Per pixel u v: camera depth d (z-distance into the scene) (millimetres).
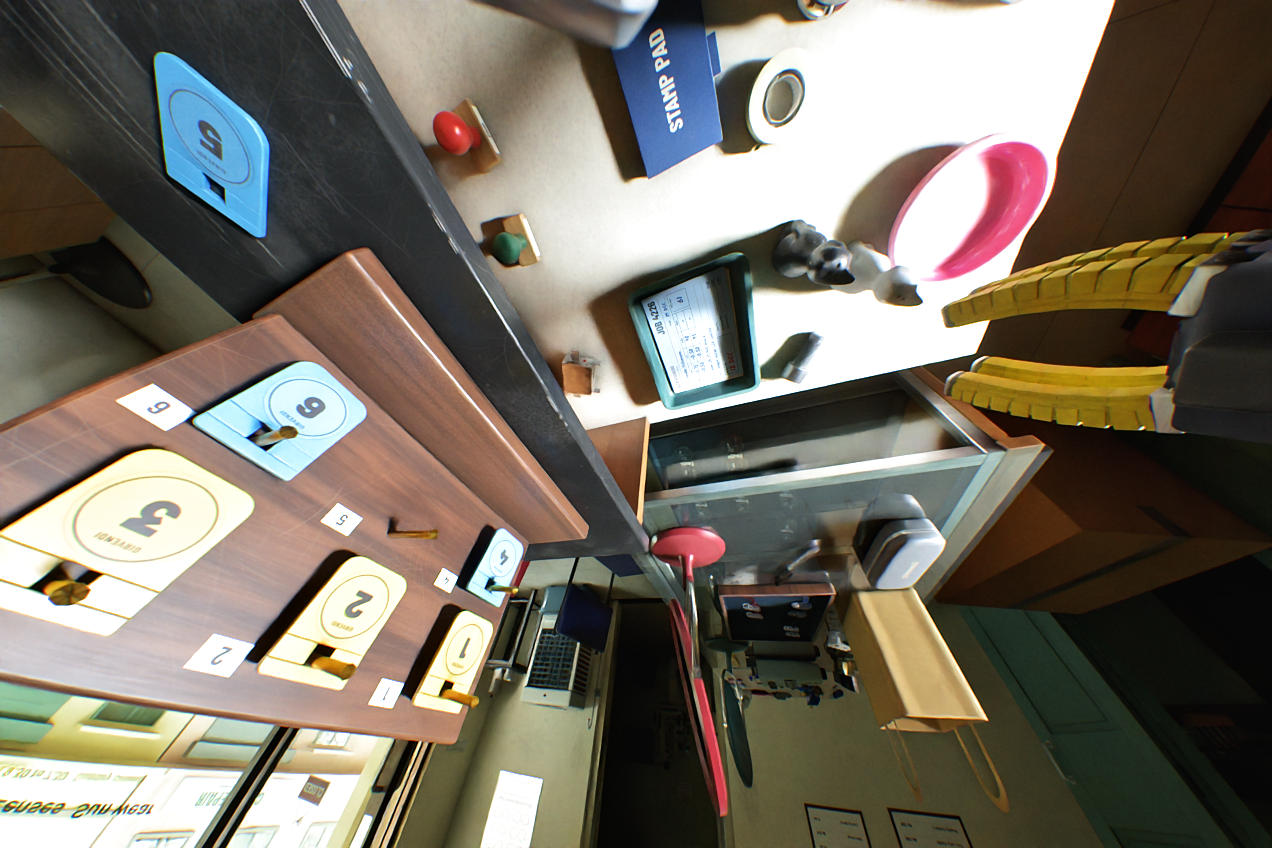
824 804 1821
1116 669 1381
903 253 307
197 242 150
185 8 94
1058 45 210
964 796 1659
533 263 345
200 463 122
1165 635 1448
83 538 87
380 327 159
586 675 2730
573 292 377
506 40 239
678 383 445
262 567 134
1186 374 131
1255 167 620
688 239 326
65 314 1220
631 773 4199
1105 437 1115
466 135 245
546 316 402
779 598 622
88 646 91
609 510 288
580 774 2323
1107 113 664
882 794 1770
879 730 1961
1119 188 748
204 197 133
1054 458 1028
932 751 1819
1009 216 274
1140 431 1044
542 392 198
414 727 180
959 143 254
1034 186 252
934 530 383
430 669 182
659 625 3796
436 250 144
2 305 1081
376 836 2060
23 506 85
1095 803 1335
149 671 101
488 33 237
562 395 216
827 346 393
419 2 228
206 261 157
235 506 119
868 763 1877
